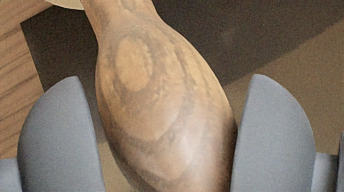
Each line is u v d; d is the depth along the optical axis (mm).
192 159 149
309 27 255
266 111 141
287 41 255
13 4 293
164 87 158
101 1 194
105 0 193
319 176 146
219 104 160
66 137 137
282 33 257
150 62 164
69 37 286
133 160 155
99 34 189
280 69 251
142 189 155
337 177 140
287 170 138
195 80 161
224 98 164
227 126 157
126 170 158
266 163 136
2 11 294
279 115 142
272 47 256
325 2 258
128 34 175
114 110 162
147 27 176
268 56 255
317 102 242
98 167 135
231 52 260
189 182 147
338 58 246
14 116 325
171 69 162
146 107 156
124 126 158
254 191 135
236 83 254
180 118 153
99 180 135
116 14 187
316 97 243
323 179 146
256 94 143
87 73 275
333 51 248
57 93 146
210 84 163
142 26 177
